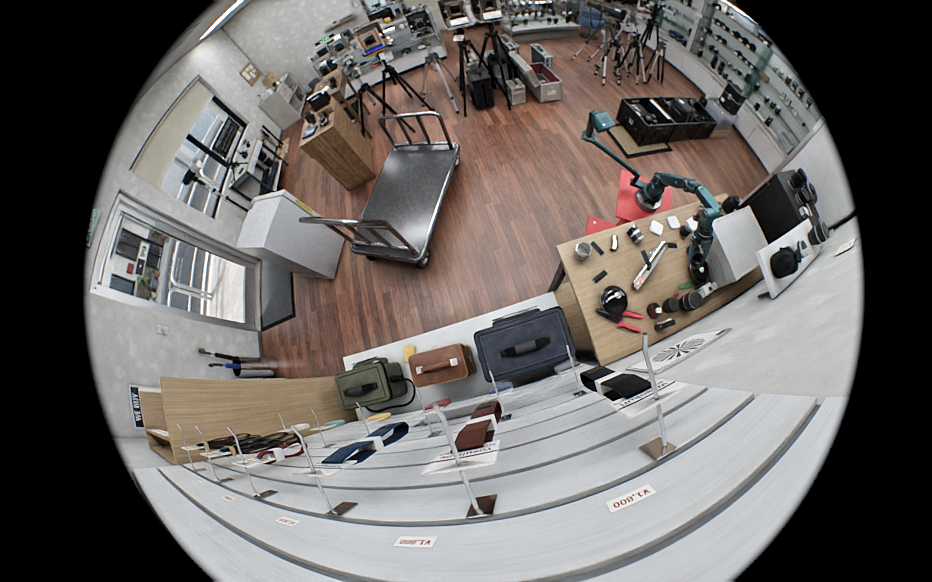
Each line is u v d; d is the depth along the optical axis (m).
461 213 2.094
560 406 0.525
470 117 2.364
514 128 2.229
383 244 1.740
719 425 0.162
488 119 2.315
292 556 0.109
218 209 1.880
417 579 0.102
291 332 2.159
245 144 2.073
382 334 1.976
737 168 1.700
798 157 0.496
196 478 0.226
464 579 0.100
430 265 2.035
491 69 2.196
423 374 1.077
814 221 0.459
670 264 0.957
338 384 1.112
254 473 0.345
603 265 1.016
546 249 1.899
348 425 1.093
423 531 0.173
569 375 0.905
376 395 1.067
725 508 0.068
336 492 0.283
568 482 0.206
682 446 0.168
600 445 0.270
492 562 0.115
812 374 0.099
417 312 1.965
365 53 1.507
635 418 0.292
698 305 0.794
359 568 0.111
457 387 1.243
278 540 0.127
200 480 0.224
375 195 1.952
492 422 0.322
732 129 1.800
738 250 0.736
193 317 1.430
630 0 1.177
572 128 2.125
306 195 2.559
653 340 0.906
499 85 2.226
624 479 0.174
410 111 2.568
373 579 0.100
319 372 2.006
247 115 2.271
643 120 1.691
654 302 0.939
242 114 2.159
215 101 1.632
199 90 1.237
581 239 1.058
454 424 0.684
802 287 0.313
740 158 1.710
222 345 1.670
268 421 0.762
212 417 0.510
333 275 2.154
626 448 0.224
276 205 1.432
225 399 0.601
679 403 0.260
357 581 0.098
